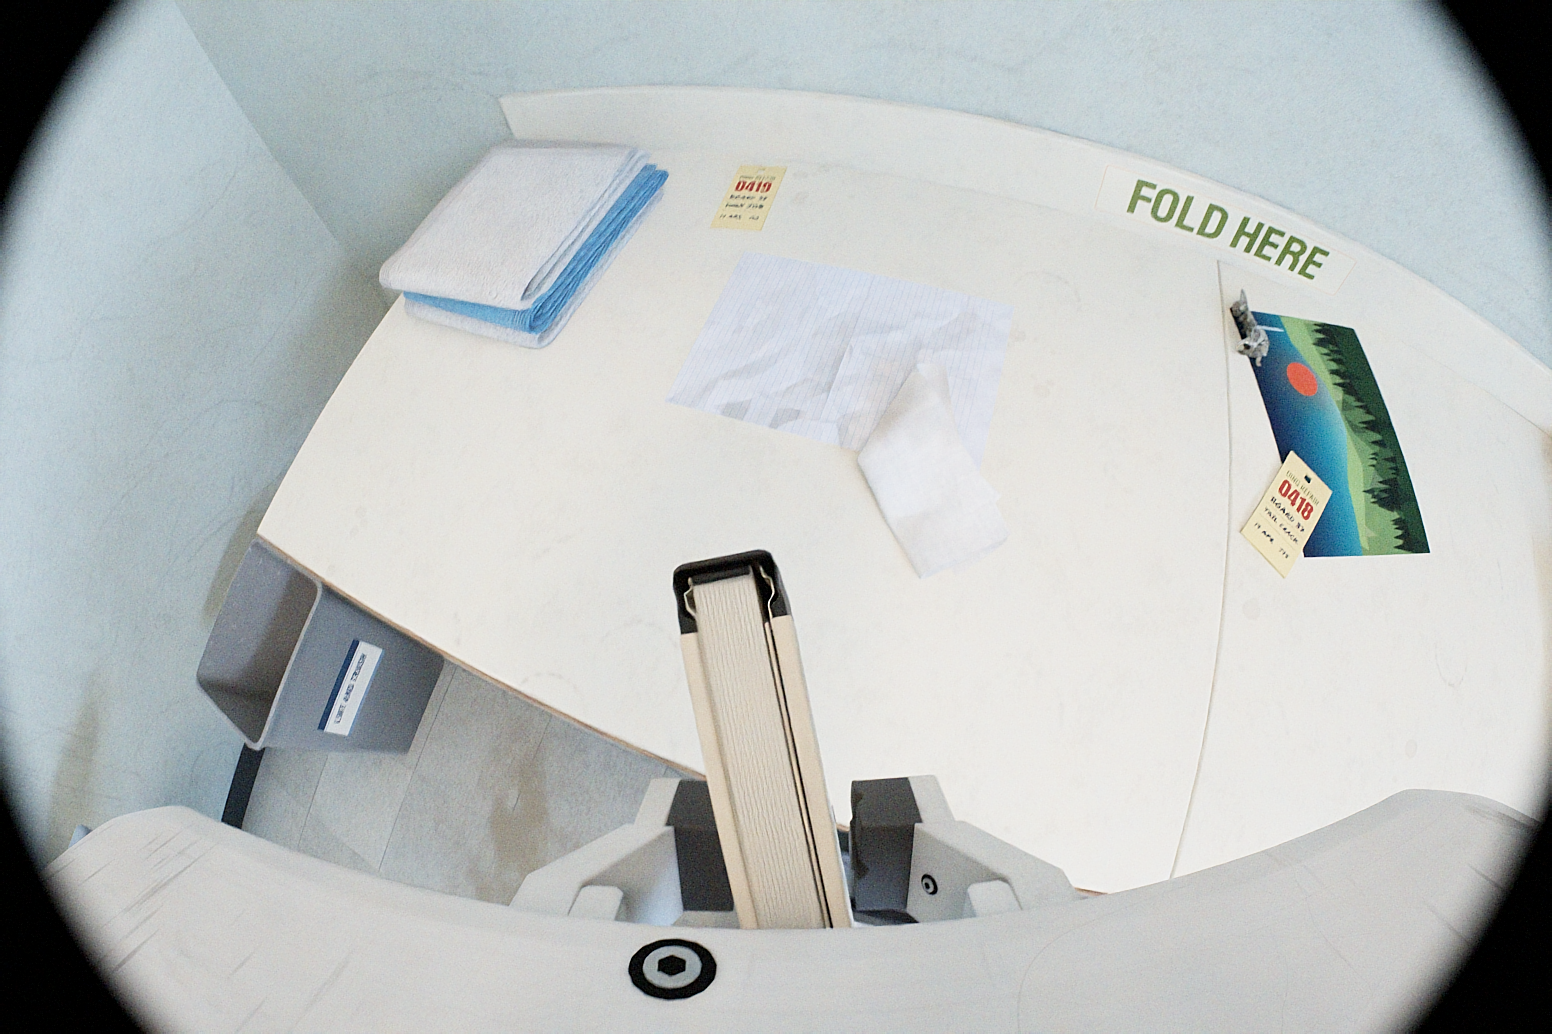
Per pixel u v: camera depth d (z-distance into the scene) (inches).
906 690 18.14
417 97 31.91
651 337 25.06
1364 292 20.35
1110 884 14.72
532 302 23.37
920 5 20.06
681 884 3.48
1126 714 16.84
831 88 25.31
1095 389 21.71
